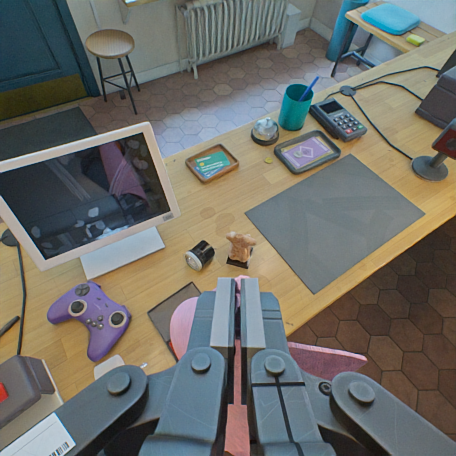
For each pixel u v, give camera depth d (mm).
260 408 63
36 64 2027
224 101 2441
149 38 2290
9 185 472
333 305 1587
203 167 782
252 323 88
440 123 904
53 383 510
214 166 786
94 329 533
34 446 57
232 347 80
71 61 2117
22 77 2044
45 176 488
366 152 852
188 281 623
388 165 828
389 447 57
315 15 3008
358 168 814
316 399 70
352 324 1541
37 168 479
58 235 530
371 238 698
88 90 2334
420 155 854
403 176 809
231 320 89
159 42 2353
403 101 979
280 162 816
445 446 57
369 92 998
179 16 2300
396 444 57
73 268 626
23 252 639
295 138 847
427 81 1040
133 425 65
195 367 71
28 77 2052
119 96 2400
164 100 2407
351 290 1636
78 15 1952
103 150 510
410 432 59
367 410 63
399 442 58
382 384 1406
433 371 1451
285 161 798
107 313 552
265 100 2477
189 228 691
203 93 2481
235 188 761
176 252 656
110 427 61
